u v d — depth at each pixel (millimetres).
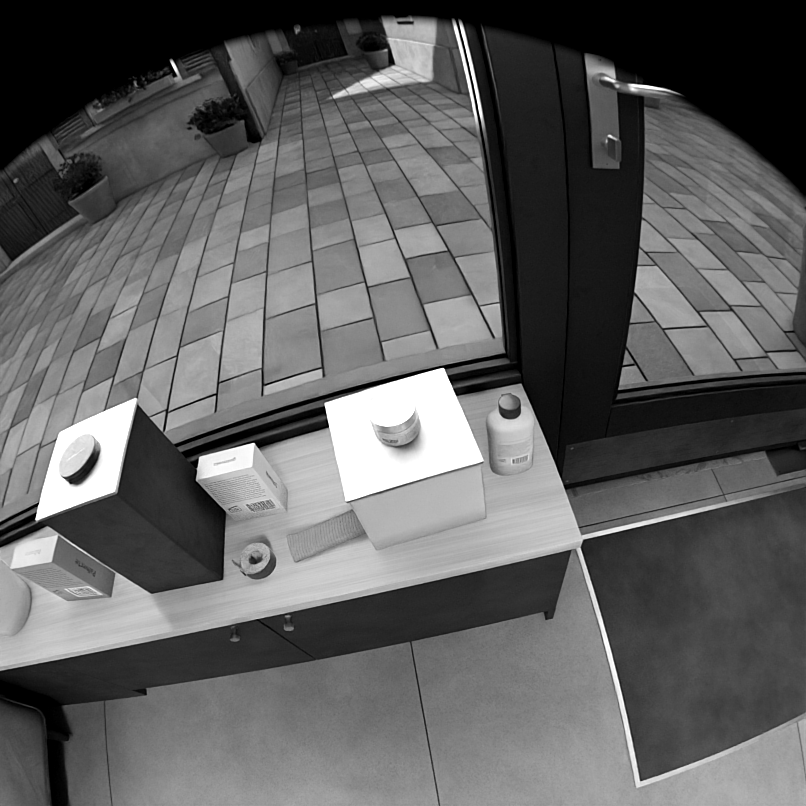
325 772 1112
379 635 1043
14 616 846
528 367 818
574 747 1025
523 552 734
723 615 1047
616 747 1002
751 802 860
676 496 1191
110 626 833
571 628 1128
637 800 943
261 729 1181
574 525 734
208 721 1214
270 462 892
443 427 651
